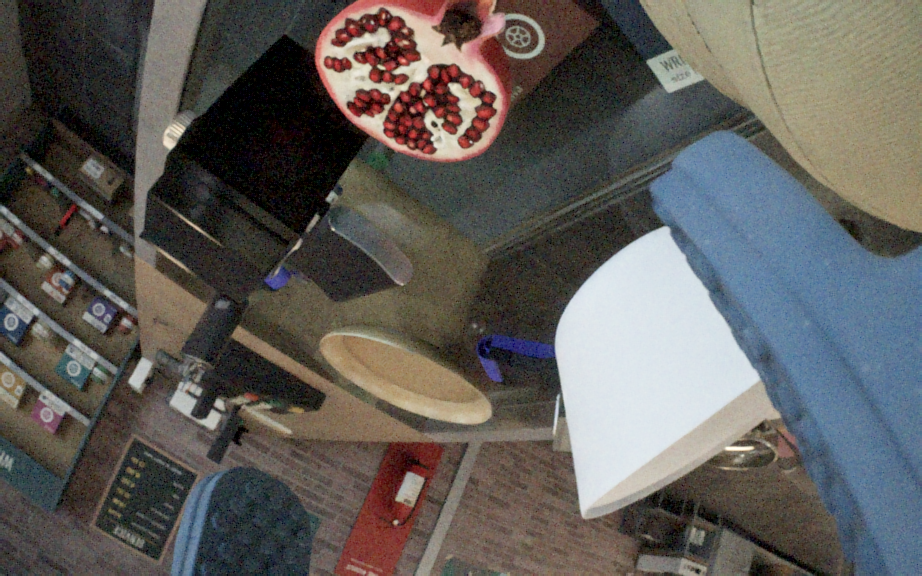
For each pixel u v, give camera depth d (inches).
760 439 13.07
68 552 78.51
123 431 94.44
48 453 82.24
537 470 151.52
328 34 8.59
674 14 6.88
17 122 91.14
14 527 72.52
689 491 153.35
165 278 32.48
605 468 8.69
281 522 2.90
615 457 8.48
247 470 2.97
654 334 8.75
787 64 3.88
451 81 8.75
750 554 173.48
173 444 100.05
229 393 42.18
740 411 10.18
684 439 9.15
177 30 12.30
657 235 10.19
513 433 31.47
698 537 163.75
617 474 8.30
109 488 88.33
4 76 74.98
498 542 137.81
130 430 95.33
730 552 164.85
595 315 10.15
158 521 92.35
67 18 64.73
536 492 149.30
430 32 7.97
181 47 12.89
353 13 8.04
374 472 124.42
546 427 28.48
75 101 87.60
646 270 9.67
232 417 54.02
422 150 10.64
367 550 116.82
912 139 3.38
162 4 11.50
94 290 92.60
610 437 8.76
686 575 149.59
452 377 25.97
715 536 162.29
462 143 9.85
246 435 109.97
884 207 4.50
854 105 3.62
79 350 90.05
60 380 88.08
